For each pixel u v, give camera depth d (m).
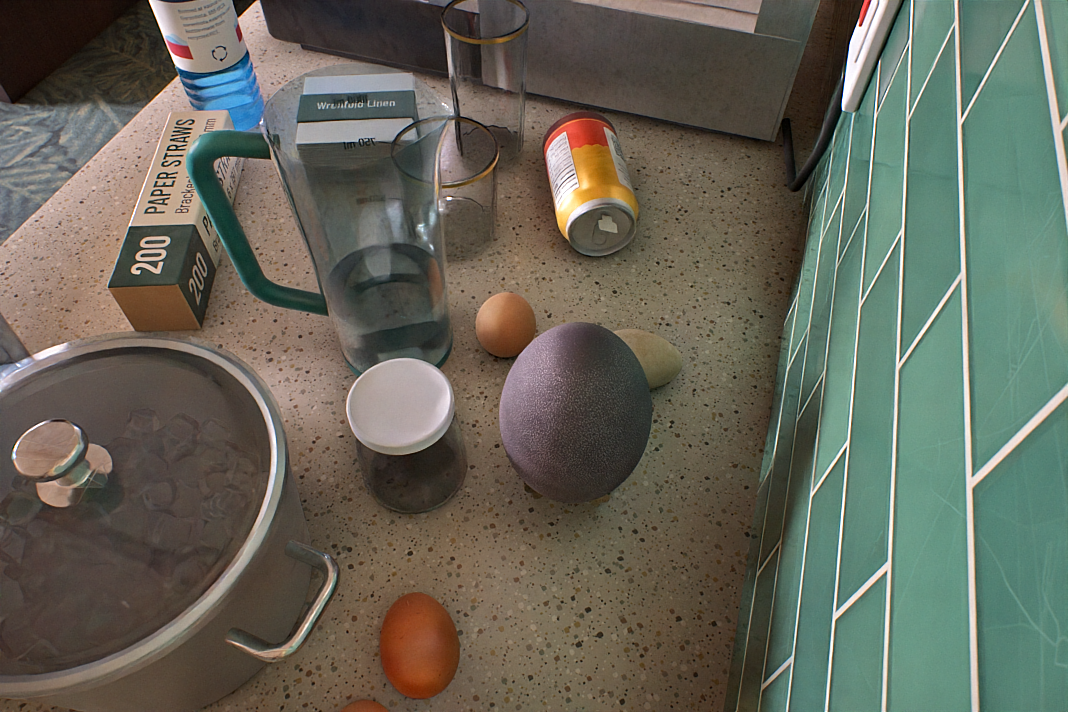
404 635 0.404
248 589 0.356
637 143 0.722
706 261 0.630
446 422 0.435
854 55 0.494
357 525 0.486
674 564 0.473
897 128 0.371
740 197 0.678
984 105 0.249
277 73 0.782
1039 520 0.149
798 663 0.295
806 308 0.502
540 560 0.474
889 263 0.318
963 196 0.246
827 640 0.266
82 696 0.332
